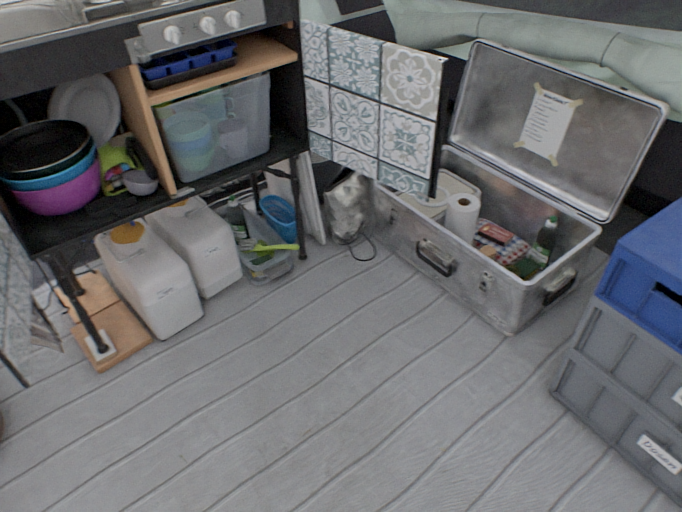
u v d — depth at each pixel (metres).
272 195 2.032
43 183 1.206
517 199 1.857
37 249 1.247
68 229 1.297
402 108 1.225
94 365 1.582
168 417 1.474
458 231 1.748
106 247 1.606
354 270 1.879
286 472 1.348
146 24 1.087
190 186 1.415
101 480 1.349
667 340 1.080
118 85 1.321
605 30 1.580
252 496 1.306
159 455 1.393
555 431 1.406
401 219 1.814
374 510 1.272
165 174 1.321
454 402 1.479
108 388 1.551
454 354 1.599
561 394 1.457
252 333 1.684
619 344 1.204
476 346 1.618
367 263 1.903
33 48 0.996
